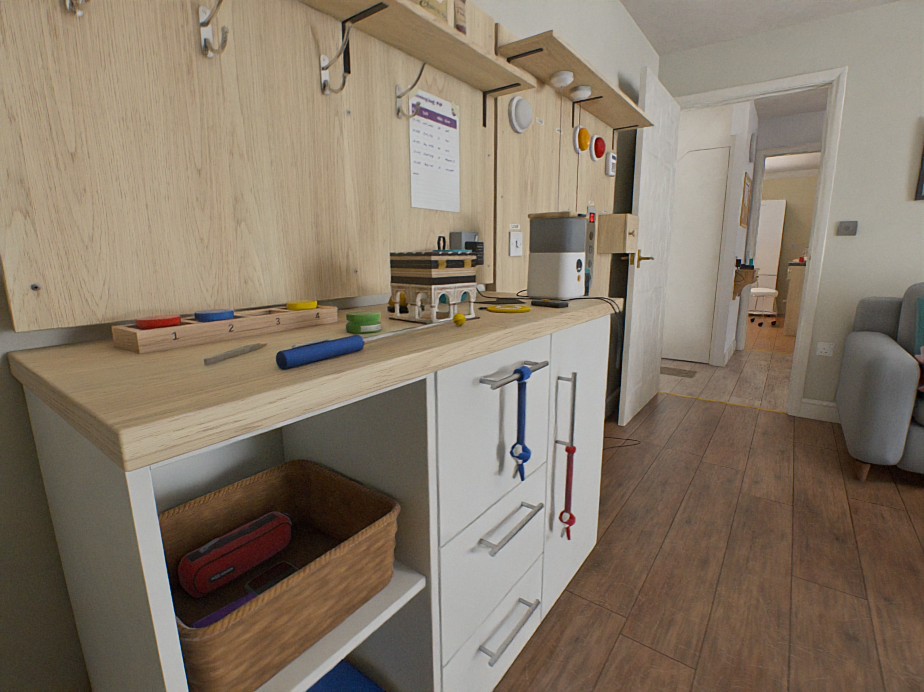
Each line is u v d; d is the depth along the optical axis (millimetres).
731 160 3783
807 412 2771
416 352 592
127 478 366
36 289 599
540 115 1659
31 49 567
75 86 608
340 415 810
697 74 2845
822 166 2549
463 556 797
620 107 1933
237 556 707
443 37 1010
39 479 662
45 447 587
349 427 800
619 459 2248
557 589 1207
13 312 584
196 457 809
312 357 529
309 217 931
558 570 1196
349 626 638
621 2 2312
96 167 638
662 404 3060
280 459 951
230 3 756
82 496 488
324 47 911
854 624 1218
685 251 4115
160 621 398
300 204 910
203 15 723
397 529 765
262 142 832
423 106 1159
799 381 2770
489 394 806
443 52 1087
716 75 2784
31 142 579
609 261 2448
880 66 2332
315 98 909
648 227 2616
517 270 1650
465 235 1295
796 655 1128
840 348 2634
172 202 723
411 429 702
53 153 598
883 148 2380
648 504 1840
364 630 634
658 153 2612
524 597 1035
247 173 816
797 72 2545
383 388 548
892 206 2397
